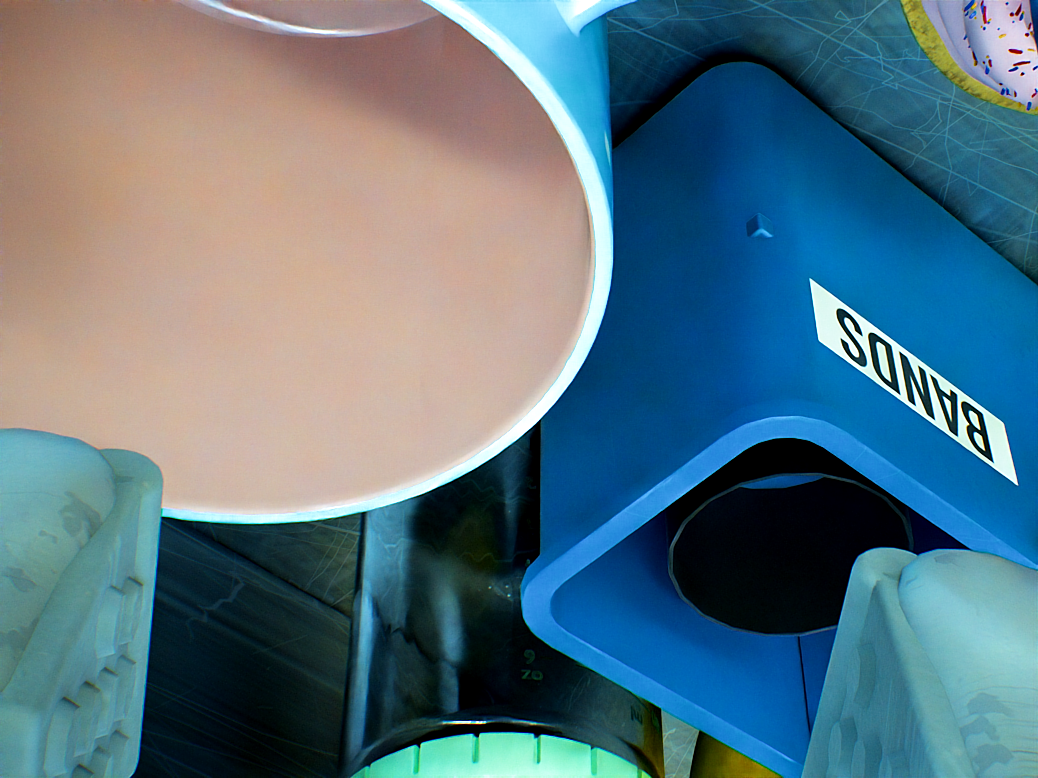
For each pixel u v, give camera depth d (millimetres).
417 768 360
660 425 323
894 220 376
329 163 334
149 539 94
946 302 372
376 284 309
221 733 424
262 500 278
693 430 315
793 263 333
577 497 330
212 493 278
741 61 376
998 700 88
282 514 277
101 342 290
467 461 273
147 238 310
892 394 331
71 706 79
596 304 255
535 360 271
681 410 320
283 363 298
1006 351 380
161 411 287
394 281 308
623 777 365
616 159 382
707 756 448
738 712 354
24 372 277
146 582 95
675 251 348
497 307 289
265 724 436
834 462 328
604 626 339
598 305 255
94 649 86
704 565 355
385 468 279
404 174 328
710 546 360
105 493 90
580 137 238
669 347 333
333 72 353
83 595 84
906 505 341
